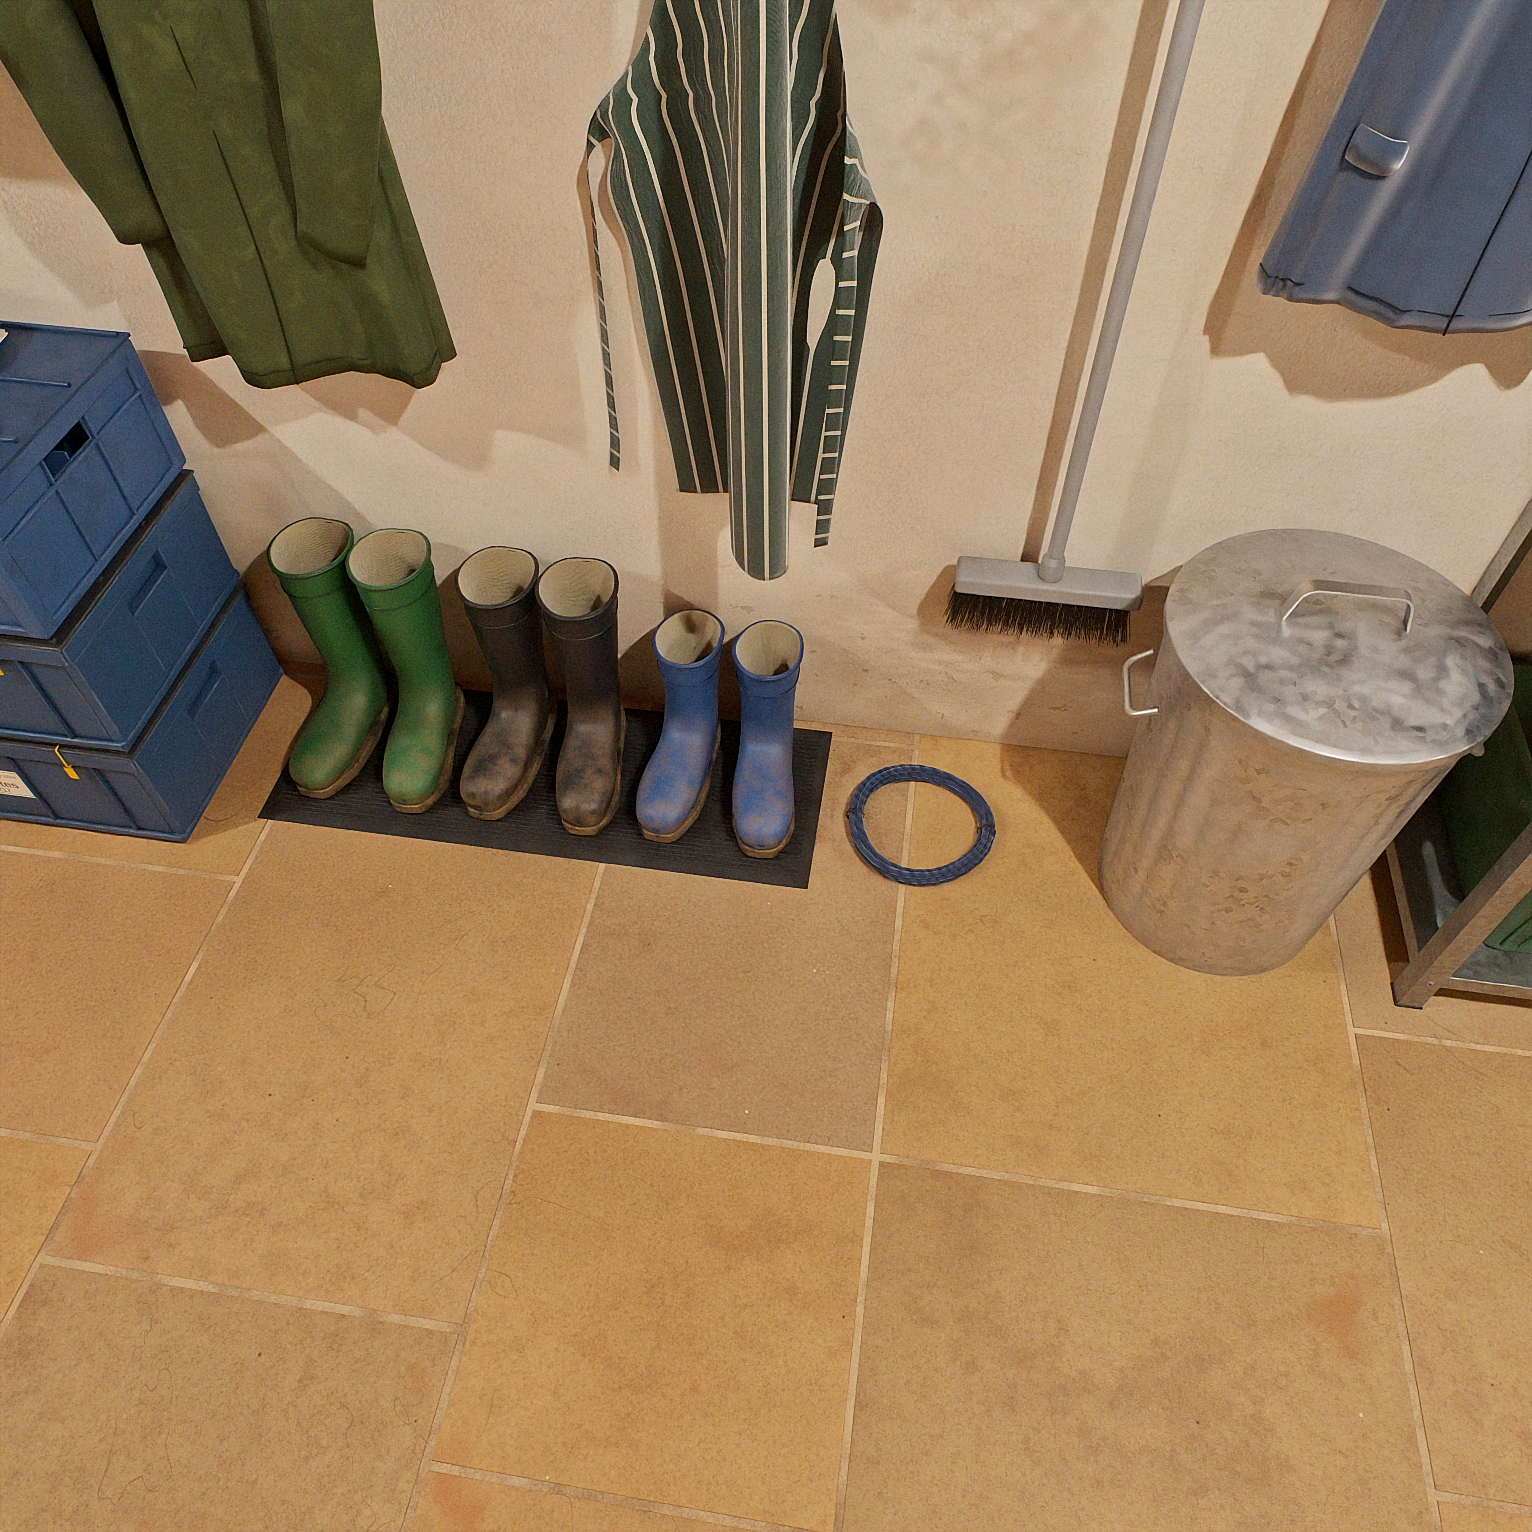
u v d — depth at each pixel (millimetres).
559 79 1327
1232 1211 1568
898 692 2020
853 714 2081
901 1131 1633
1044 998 1764
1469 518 1585
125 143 1332
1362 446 1527
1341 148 1175
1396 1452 1387
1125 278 1337
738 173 1219
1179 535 1679
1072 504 1588
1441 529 1605
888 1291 1500
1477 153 1134
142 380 1677
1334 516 1615
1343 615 1444
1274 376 1471
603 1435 1396
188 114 1287
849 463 1669
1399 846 1832
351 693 2000
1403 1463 1380
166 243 1458
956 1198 1575
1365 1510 1351
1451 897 1773
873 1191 1584
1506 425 1474
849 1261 1523
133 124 1298
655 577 1898
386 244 1404
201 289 1445
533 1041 1718
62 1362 1445
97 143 1318
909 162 1338
